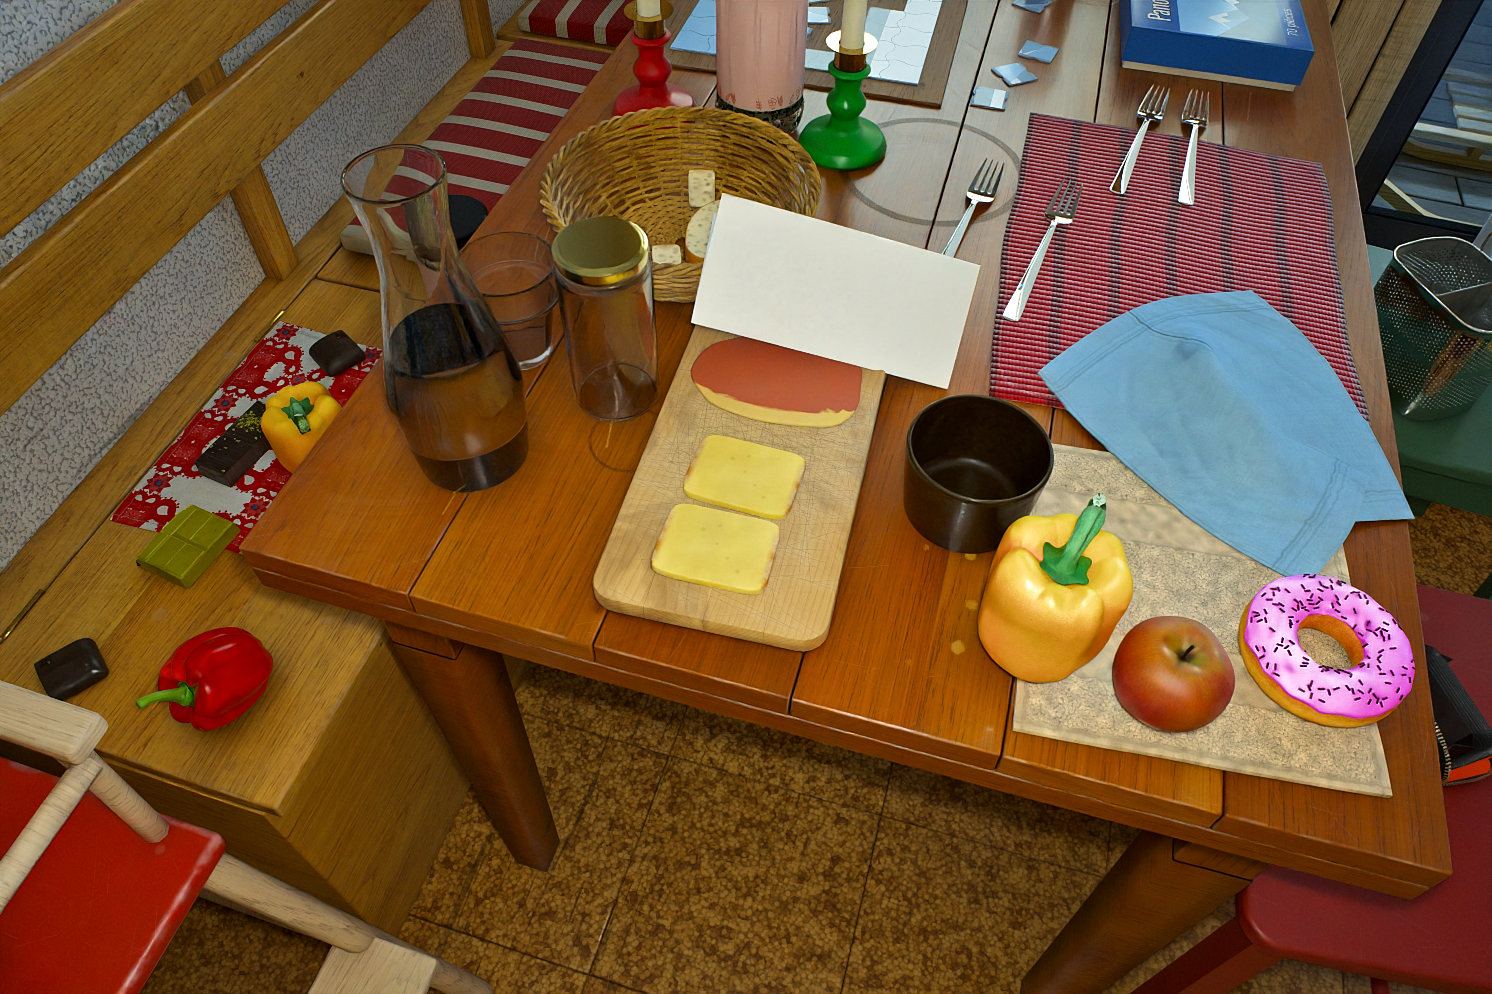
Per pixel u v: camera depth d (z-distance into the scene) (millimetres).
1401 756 619
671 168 959
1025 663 604
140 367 1156
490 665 934
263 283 1318
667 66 1007
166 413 1172
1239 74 1108
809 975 1234
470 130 1475
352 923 943
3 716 624
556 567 697
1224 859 734
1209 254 923
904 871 1316
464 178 1400
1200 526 721
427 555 701
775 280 779
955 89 1097
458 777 1327
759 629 651
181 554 1027
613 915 1275
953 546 704
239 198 1226
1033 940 1264
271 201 1260
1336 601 644
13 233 958
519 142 1461
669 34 987
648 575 675
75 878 742
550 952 1245
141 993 1202
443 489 738
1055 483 746
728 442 741
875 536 718
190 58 1054
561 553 704
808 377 790
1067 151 1020
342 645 985
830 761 1410
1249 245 933
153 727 927
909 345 800
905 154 1016
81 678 942
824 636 655
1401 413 1212
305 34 1217
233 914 1263
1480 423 1208
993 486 741
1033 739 624
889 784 1390
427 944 1248
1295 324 864
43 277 946
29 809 774
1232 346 841
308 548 703
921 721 630
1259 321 863
